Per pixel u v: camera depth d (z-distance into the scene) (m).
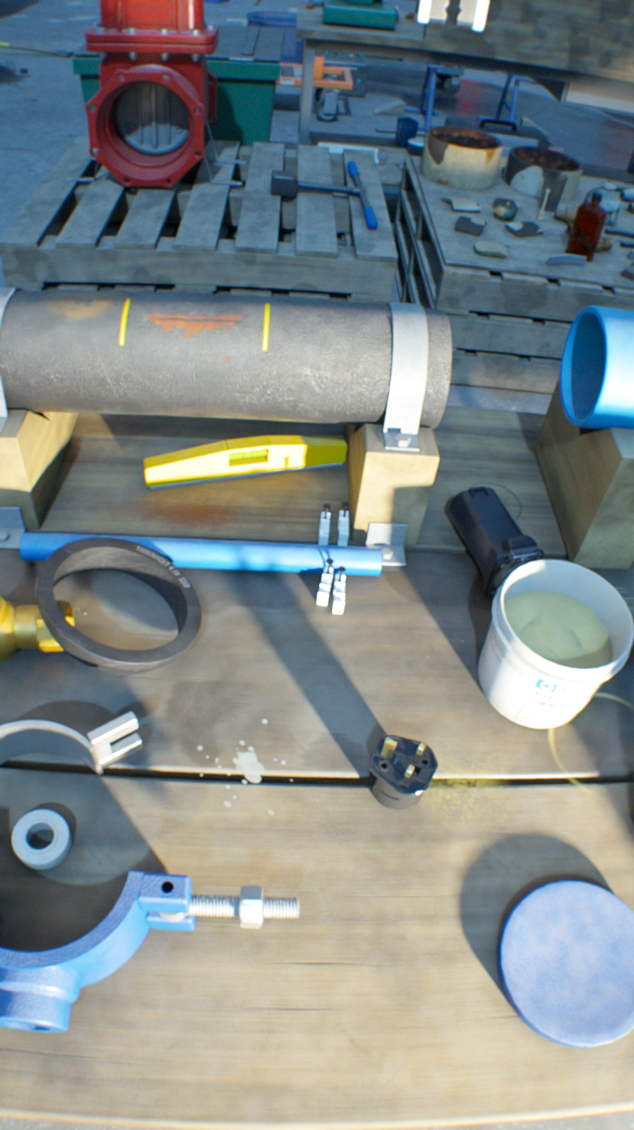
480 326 2.209
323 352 0.671
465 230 2.224
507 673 0.618
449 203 2.401
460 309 2.158
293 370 0.674
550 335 2.228
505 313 2.166
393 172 2.982
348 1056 0.464
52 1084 0.434
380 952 0.514
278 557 0.730
